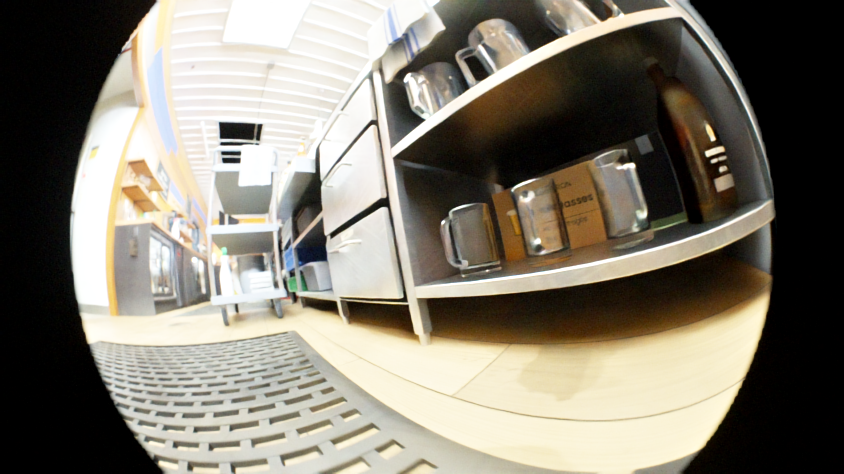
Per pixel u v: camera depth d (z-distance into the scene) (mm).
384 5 1595
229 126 2600
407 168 565
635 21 85
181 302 1489
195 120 1985
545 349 292
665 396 66
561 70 241
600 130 438
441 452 126
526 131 448
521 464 93
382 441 148
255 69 1853
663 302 224
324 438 146
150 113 771
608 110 338
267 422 153
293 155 4398
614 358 181
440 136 435
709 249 87
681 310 162
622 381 133
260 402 194
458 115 368
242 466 65
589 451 73
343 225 683
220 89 1798
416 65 560
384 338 546
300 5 1211
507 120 398
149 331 370
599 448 70
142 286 707
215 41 1010
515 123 411
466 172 669
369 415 197
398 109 597
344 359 415
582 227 444
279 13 1186
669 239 153
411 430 167
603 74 227
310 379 294
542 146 536
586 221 436
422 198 577
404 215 481
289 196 1047
